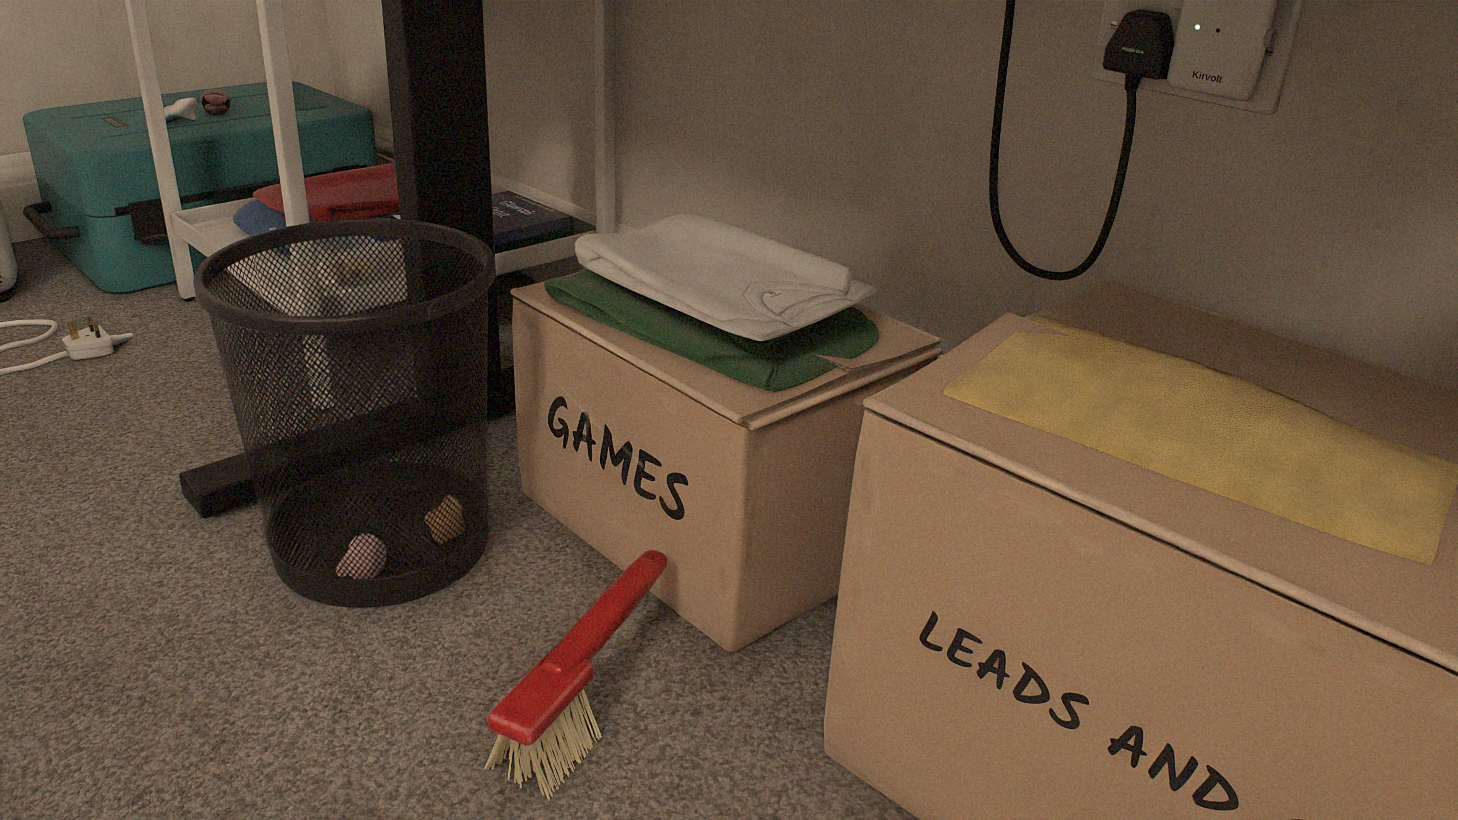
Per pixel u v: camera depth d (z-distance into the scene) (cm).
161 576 87.5
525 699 68.8
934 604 62.0
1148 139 82.9
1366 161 72.1
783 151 111.2
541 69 137.2
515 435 111.2
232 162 142.3
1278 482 53.2
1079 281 90.9
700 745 74.2
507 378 115.6
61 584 85.7
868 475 62.6
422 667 79.7
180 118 146.7
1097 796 57.8
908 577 62.8
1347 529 49.7
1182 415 59.0
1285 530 50.2
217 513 94.6
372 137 155.9
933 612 62.2
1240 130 77.7
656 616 86.4
